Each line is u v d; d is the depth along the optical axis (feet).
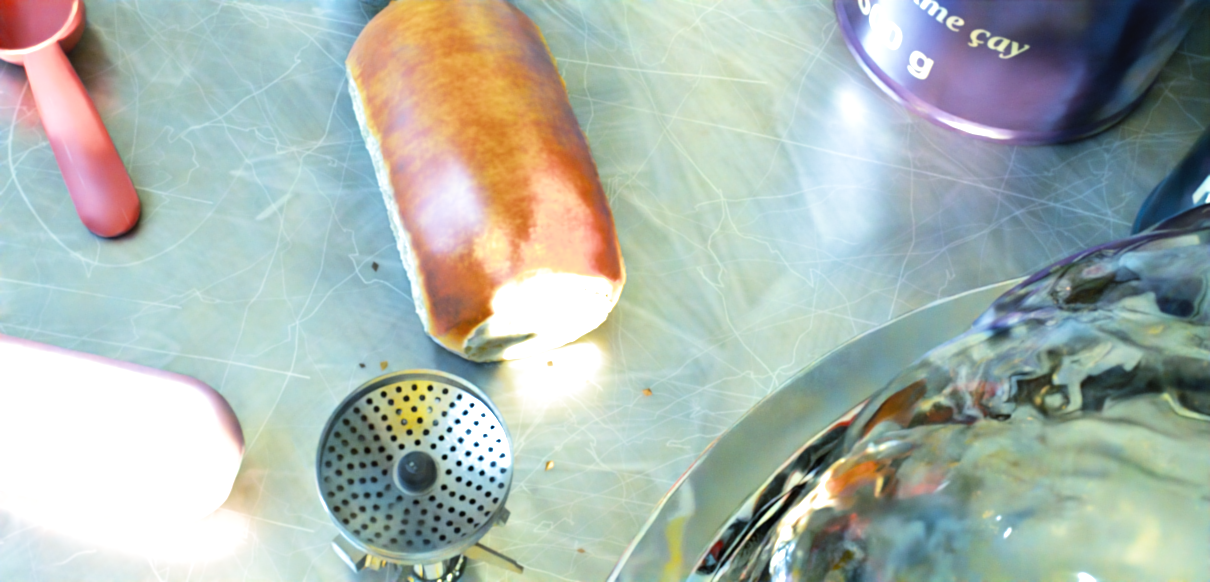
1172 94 1.711
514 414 1.473
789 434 1.008
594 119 1.650
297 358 1.490
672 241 1.579
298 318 1.511
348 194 1.585
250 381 1.475
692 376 1.504
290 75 1.656
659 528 0.969
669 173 1.621
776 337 1.531
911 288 1.568
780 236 1.590
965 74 1.581
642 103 1.664
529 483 1.439
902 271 1.577
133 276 1.524
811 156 1.642
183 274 1.528
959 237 1.601
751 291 1.555
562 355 1.507
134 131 1.609
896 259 1.584
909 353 1.042
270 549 1.393
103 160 1.545
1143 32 1.493
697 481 0.986
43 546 1.383
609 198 1.601
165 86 1.639
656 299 1.544
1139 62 1.556
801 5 1.744
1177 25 1.519
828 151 1.646
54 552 1.381
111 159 1.547
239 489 1.420
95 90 1.632
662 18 1.723
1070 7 1.444
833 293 1.559
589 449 1.460
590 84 1.672
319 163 1.602
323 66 1.664
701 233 1.586
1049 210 1.624
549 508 1.428
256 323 1.506
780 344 1.527
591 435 1.467
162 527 1.398
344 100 1.644
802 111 1.670
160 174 1.585
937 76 1.608
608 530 1.421
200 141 1.607
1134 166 1.659
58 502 1.404
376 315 1.518
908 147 1.655
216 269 1.533
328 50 1.675
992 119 1.629
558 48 1.694
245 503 1.414
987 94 1.594
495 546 1.407
